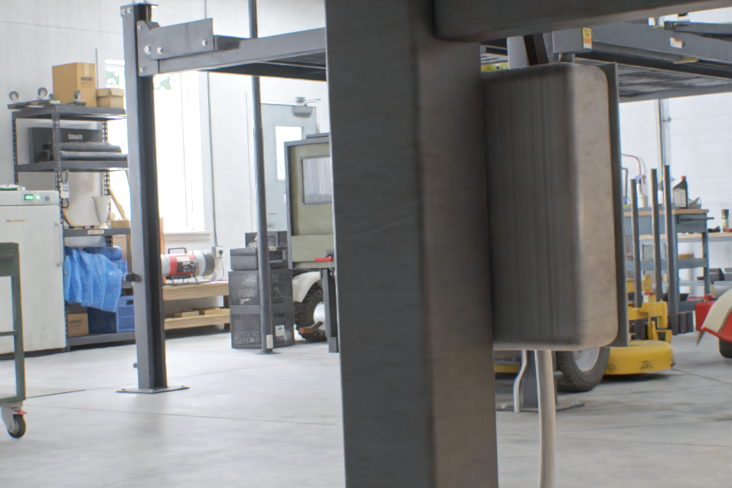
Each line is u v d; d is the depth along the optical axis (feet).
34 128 37.010
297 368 28.618
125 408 22.775
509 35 1.598
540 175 1.642
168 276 39.307
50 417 21.940
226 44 23.864
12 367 31.773
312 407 21.861
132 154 25.290
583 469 15.119
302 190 21.378
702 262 34.401
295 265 21.515
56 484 15.611
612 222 1.680
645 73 29.168
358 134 1.633
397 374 1.609
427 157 1.591
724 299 24.989
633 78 30.072
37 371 30.453
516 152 1.661
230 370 28.811
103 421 21.173
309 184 21.320
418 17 1.587
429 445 1.586
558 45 19.670
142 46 25.119
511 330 1.673
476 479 1.645
